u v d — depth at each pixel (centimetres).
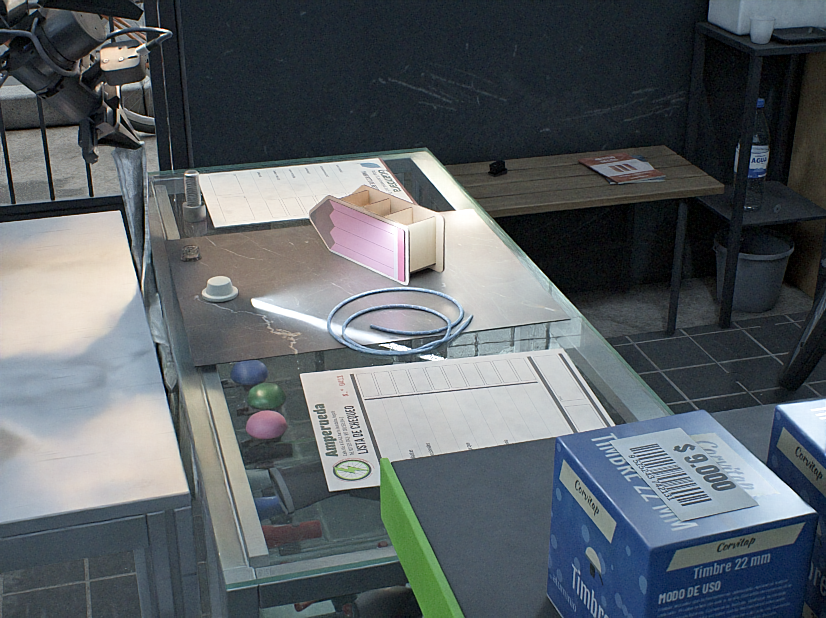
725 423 56.9
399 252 142.3
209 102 315.2
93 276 151.3
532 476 53.0
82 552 108.2
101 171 472.4
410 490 52.0
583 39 335.4
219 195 171.2
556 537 43.8
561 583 43.9
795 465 43.4
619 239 365.6
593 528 40.5
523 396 119.8
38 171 472.7
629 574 38.4
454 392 120.6
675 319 339.0
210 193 172.0
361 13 316.0
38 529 105.8
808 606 43.6
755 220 337.2
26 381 127.1
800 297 365.6
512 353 128.0
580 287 369.1
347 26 316.4
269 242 155.9
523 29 329.6
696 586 37.9
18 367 129.8
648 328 347.2
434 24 322.4
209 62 310.9
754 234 364.8
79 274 151.9
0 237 163.1
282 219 162.8
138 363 130.6
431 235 144.9
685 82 349.3
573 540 42.3
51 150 496.2
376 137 331.4
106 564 250.1
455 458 54.3
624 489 39.6
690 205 367.2
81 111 144.1
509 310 137.4
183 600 113.4
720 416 57.5
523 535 49.1
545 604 45.2
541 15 329.3
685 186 321.7
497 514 50.4
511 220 353.1
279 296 141.0
